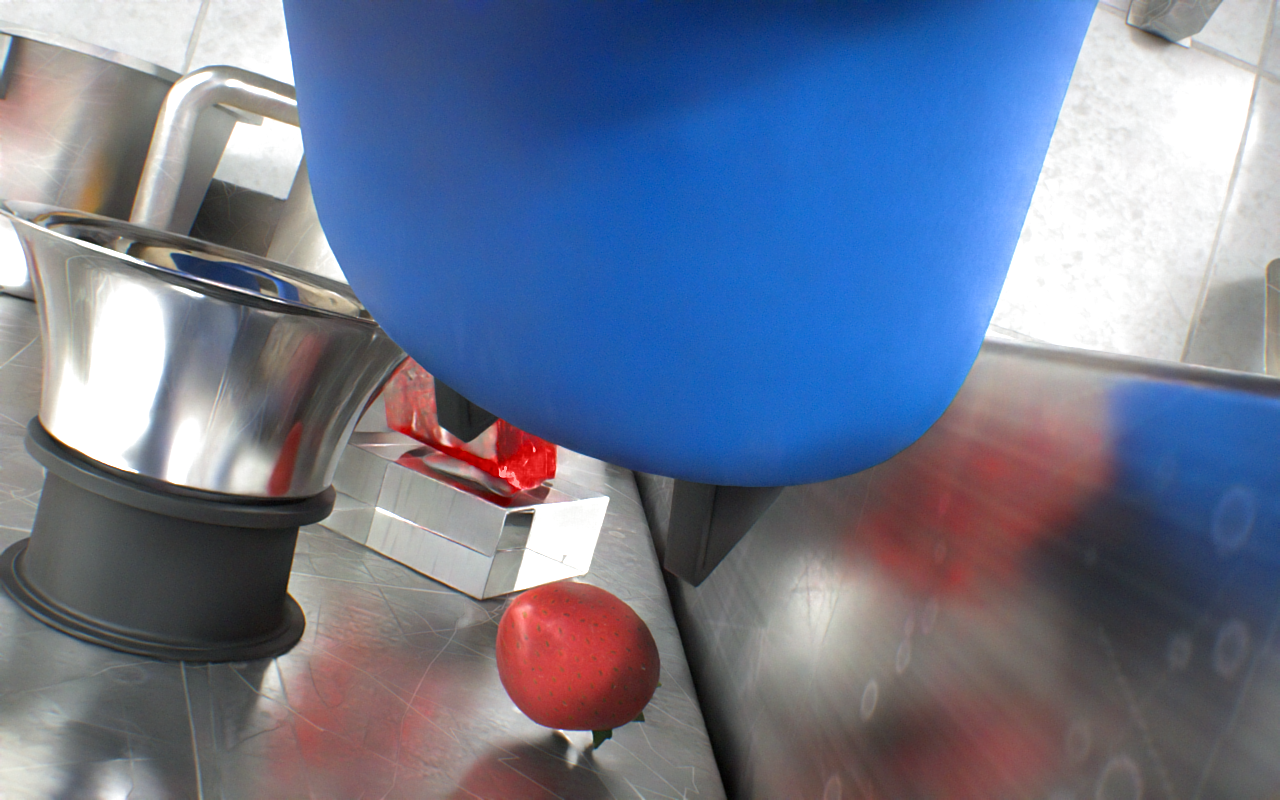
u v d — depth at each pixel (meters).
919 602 0.118
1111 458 0.087
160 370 0.137
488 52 0.071
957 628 0.107
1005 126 0.071
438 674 0.172
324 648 0.167
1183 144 0.610
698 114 0.068
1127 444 0.085
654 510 0.366
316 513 0.159
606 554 0.286
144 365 0.137
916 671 0.113
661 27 0.064
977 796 0.091
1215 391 0.075
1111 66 0.604
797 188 0.071
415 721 0.152
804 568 0.168
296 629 0.169
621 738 0.168
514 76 0.071
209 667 0.147
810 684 0.147
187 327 0.134
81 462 0.143
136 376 0.138
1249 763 0.059
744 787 0.163
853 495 0.154
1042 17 0.065
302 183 0.314
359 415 0.162
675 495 0.111
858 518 0.149
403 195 0.085
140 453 0.141
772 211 0.072
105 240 0.176
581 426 0.091
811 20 0.061
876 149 0.069
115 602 0.145
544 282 0.082
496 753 0.149
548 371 0.088
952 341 0.085
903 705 0.114
